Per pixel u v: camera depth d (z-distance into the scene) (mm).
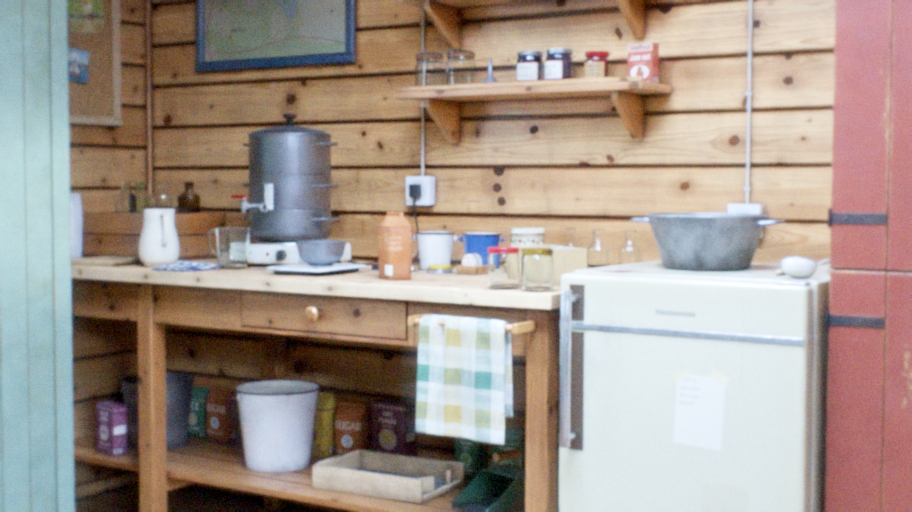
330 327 3162
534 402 2842
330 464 3436
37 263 3263
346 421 3700
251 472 3563
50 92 3279
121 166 4238
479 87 3380
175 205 4289
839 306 2507
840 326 2507
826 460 2536
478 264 3333
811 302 2483
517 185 3552
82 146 4118
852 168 2480
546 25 3476
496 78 3572
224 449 3867
